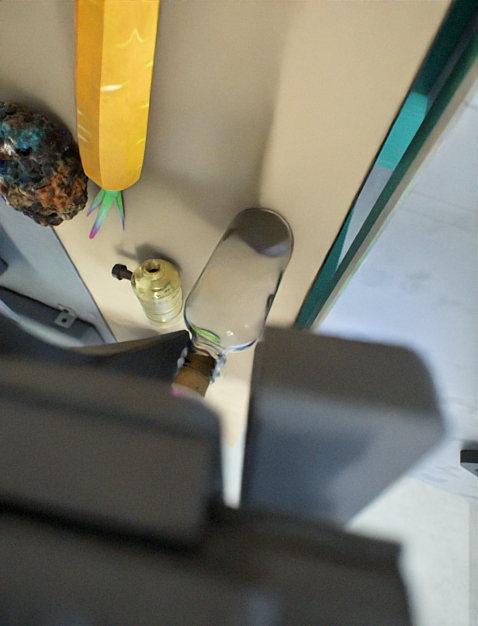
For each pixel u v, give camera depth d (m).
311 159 0.140
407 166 0.126
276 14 0.106
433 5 0.091
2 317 0.051
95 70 0.112
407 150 0.137
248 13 0.108
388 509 1.252
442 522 1.244
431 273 0.130
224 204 0.180
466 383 0.180
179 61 0.129
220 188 0.172
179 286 0.241
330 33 0.104
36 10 0.134
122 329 0.417
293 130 0.133
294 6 0.102
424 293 0.139
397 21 0.096
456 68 0.109
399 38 0.099
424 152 0.102
